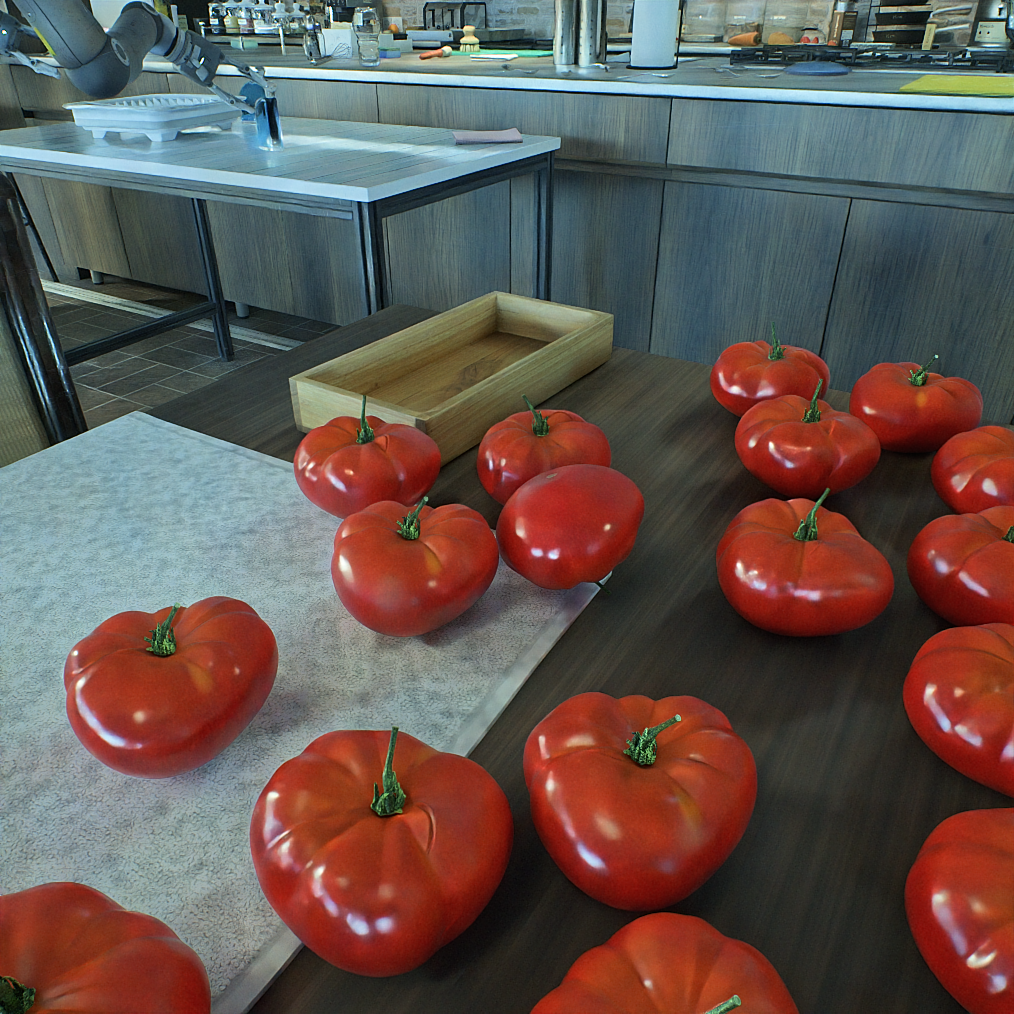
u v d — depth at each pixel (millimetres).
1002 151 1741
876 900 351
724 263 2152
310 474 570
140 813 385
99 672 374
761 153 1988
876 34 4004
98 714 365
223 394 809
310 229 2845
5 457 918
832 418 606
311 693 452
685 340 2304
